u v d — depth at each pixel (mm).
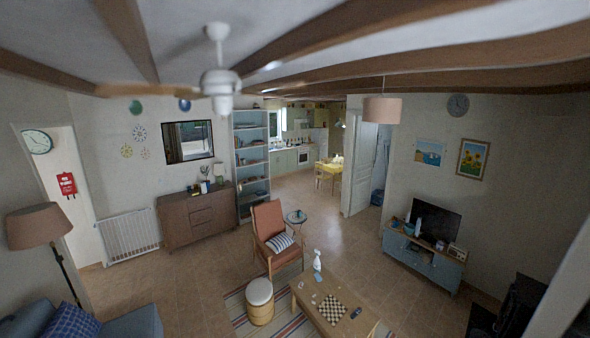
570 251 749
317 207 4927
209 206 3439
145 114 2835
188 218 3220
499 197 2077
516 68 1196
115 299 2232
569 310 764
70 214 2363
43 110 1691
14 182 1314
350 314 1816
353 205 4481
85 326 1305
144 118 2837
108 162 2601
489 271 2235
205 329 2056
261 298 2083
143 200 3044
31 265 1332
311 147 7757
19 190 1338
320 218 4431
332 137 8905
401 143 3111
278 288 2652
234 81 914
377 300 2451
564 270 759
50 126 1744
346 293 2046
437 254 2471
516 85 1214
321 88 3027
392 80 2063
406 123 2989
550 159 1665
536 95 1685
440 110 2538
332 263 3116
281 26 925
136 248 3081
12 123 1366
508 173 1973
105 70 1424
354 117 3871
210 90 872
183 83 2695
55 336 1117
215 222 3574
